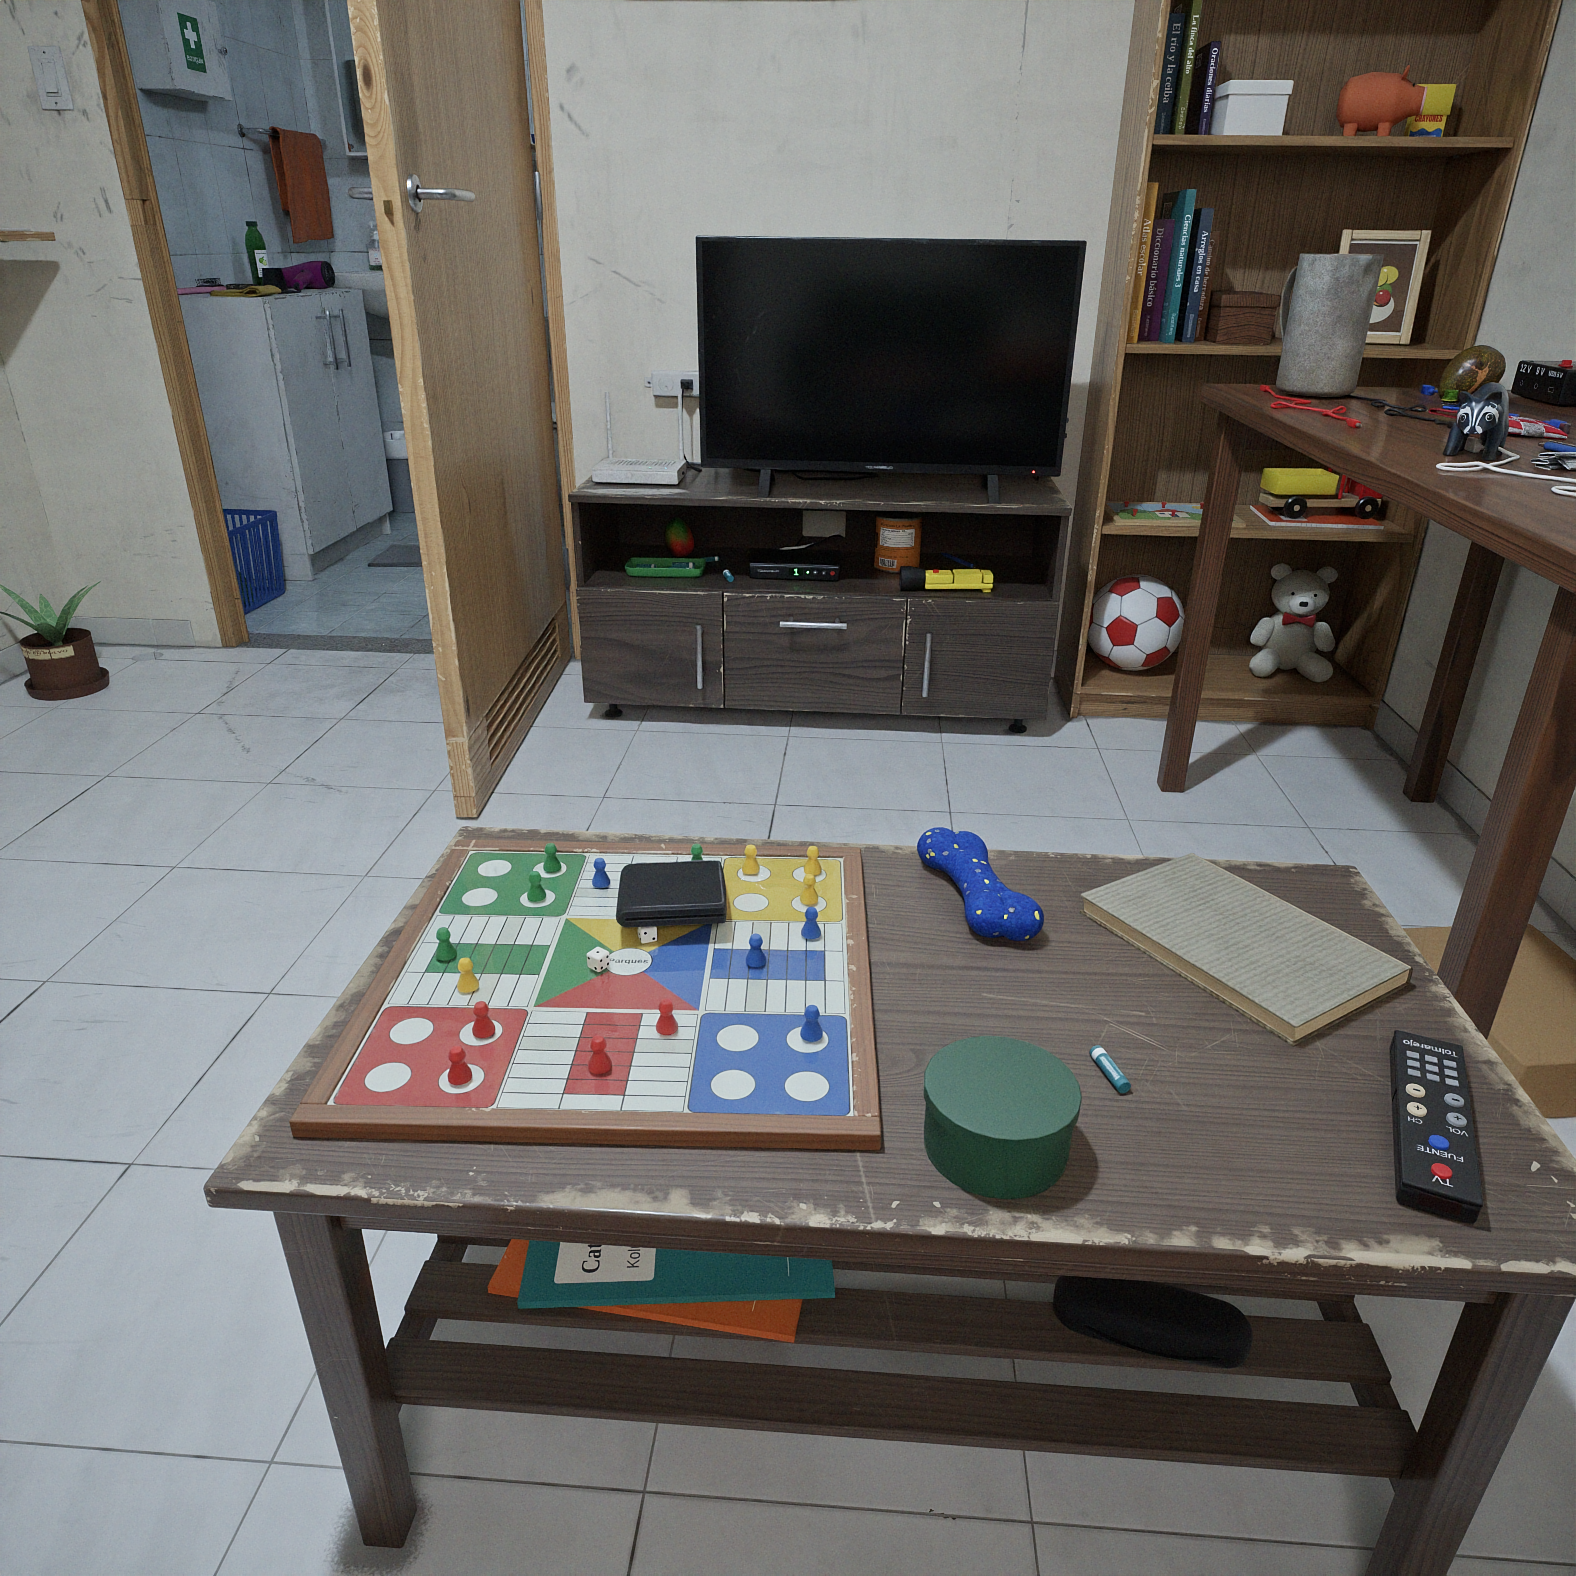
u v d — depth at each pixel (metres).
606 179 2.402
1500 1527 0.957
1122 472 2.580
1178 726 2.165
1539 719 0.991
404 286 1.688
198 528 2.801
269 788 2.195
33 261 2.555
